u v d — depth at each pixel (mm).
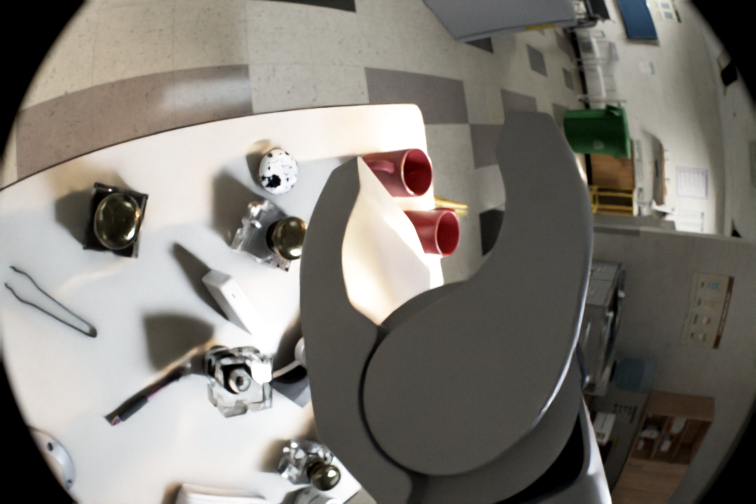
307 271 116
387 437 82
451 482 81
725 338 1804
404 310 110
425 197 761
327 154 564
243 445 483
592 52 4321
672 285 2111
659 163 4622
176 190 391
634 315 2395
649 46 3936
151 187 365
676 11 3206
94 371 313
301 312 109
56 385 265
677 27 3361
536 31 3380
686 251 1972
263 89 1210
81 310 303
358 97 1564
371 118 625
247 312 416
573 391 79
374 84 1627
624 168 4643
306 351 102
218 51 1038
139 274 364
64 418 267
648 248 2197
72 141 710
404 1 1714
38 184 243
